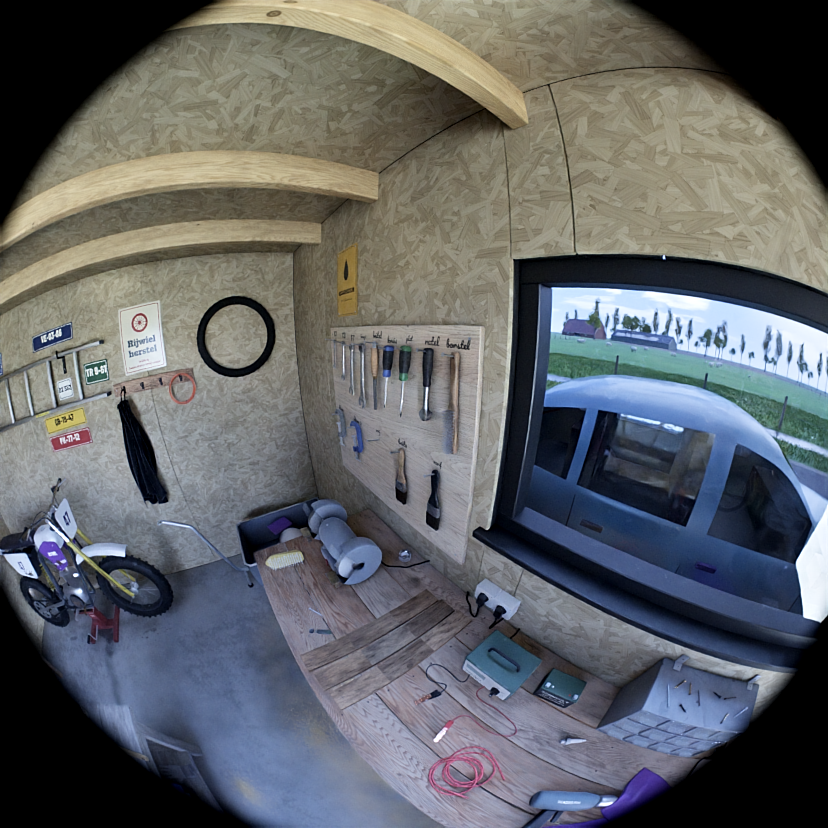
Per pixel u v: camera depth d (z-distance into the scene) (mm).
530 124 335
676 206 219
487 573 725
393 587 847
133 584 838
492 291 542
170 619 966
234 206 767
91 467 892
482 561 734
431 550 946
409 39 134
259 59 135
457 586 852
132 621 754
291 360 1845
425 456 812
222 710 529
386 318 869
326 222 1127
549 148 335
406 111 410
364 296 953
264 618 1278
